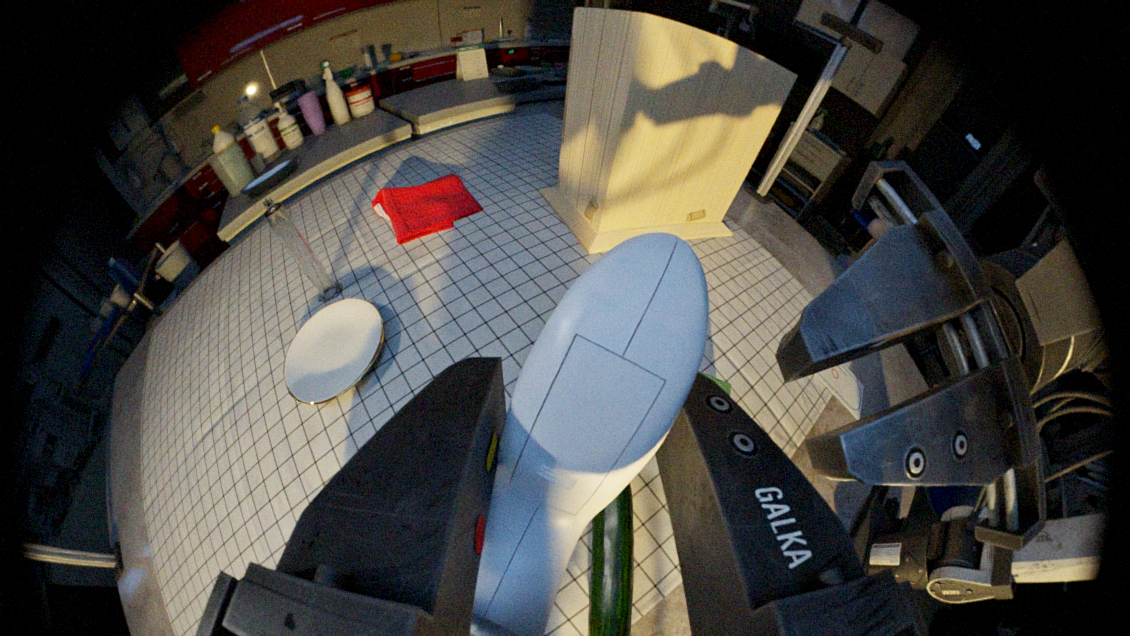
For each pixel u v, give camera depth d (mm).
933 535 178
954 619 784
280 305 330
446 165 457
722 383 304
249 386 288
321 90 813
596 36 156
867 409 361
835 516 52
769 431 326
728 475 60
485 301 347
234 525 234
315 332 307
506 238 386
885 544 238
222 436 263
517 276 363
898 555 211
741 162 302
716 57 146
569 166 351
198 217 839
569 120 288
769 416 333
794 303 407
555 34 1418
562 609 253
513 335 334
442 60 1093
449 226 385
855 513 304
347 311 317
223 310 323
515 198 421
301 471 266
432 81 1219
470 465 60
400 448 61
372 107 564
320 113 472
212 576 207
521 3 999
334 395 277
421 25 899
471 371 83
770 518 52
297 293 338
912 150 841
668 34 123
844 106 964
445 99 554
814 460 77
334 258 362
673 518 78
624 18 119
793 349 72
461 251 373
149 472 222
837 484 315
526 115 578
